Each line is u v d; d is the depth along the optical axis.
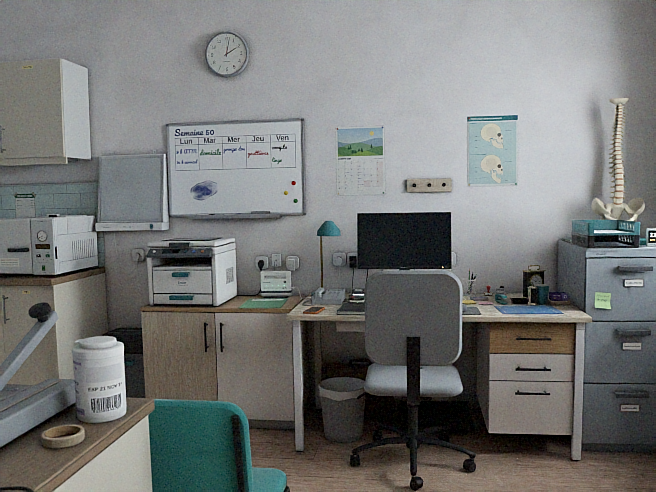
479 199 3.688
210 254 3.435
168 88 3.903
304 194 3.820
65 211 4.063
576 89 3.555
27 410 1.213
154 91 3.918
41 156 3.721
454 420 3.462
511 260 3.691
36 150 3.723
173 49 3.877
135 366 3.816
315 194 3.826
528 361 3.004
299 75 3.778
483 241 3.705
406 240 3.505
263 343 3.441
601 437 3.082
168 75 3.896
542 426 3.020
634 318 3.011
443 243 3.472
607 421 3.071
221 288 3.562
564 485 2.752
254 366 3.460
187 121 3.903
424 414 3.534
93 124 3.995
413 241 3.499
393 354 2.736
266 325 3.430
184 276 3.475
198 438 1.524
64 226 3.635
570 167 3.597
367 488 2.777
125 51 3.923
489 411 3.051
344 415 3.280
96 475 1.199
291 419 3.456
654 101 3.499
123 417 1.317
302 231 3.857
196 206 3.929
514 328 3.000
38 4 3.981
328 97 3.764
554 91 3.574
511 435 3.359
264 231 3.892
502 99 3.620
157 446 1.545
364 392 3.114
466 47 3.624
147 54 3.904
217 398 3.509
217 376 3.497
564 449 3.149
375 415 3.651
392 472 2.936
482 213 3.692
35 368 3.560
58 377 3.521
